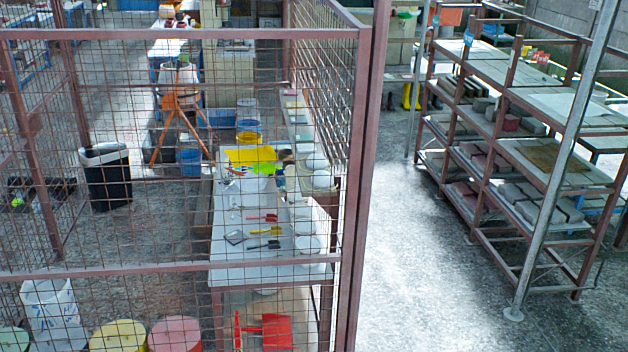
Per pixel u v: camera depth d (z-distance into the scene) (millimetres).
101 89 7263
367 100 1830
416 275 3638
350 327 2380
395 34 8625
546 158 3282
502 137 3617
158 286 3460
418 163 5306
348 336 2412
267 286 2319
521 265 3776
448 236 4099
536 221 3079
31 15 7583
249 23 10565
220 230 2619
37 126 3460
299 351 2699
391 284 3541
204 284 3490
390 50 8754
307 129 2776
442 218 4345
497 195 3590
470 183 4444
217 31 1635
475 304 3378
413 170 5165
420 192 4751
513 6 9956
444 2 6077
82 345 2503
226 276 2287
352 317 2346
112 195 4265
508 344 3064
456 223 4279
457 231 4168
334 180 2216
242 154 3455
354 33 1696
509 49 9984
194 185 4762
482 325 3203
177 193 4617
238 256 2423
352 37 1702
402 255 3851
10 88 3055
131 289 3425
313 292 3344
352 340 2420
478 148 4226
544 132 3687
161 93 4890
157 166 5087
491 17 11533
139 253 3789
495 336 3121
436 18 4500
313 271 2335
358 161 1937
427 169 4927
